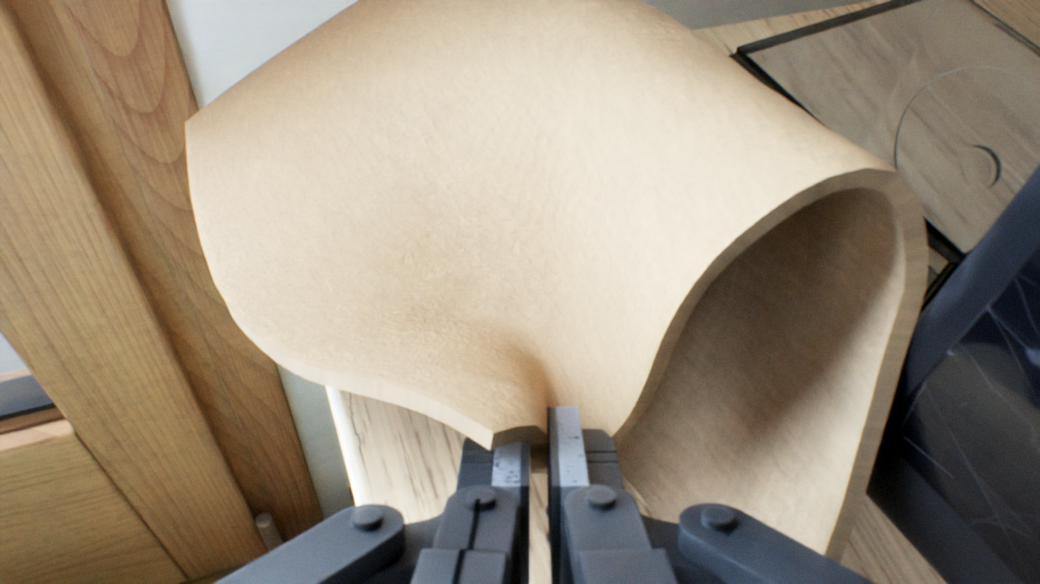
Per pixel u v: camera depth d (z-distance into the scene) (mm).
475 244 212
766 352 186
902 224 130
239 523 719
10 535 604
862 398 147
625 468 206
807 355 171
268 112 270
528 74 192
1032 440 124
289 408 627
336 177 233
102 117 385
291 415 635
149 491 624
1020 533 133
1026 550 133
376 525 127
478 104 206
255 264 228
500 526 128
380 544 124
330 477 753
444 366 177
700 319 212
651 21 184
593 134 168
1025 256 114
